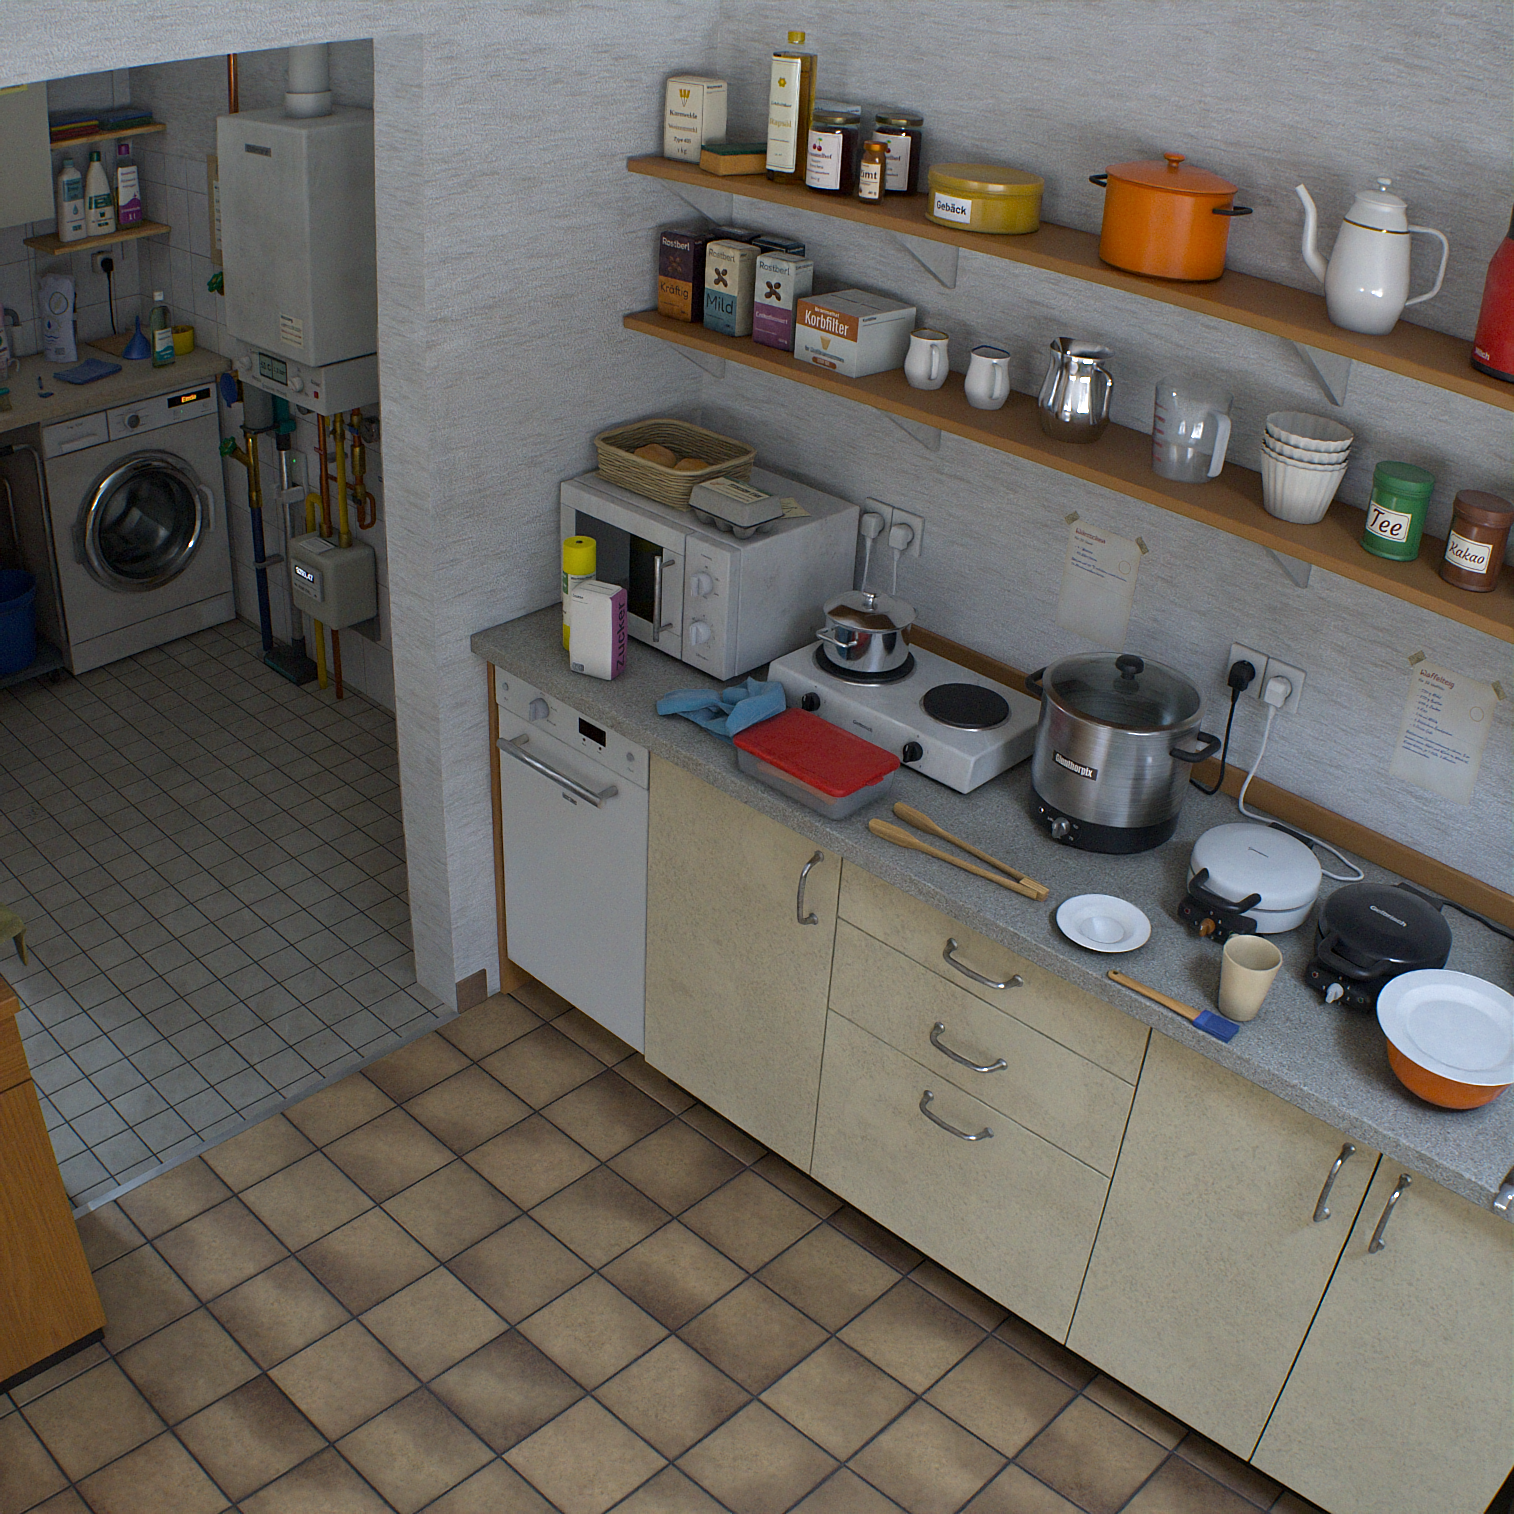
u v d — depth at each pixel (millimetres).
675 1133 3225
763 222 3031
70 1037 3335
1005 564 2920
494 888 3445
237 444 4804
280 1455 2470
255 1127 3152
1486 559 2093
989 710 2761
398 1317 2759
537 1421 2584
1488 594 2119
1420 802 2474
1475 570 2104
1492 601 2099
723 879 2866
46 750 4367
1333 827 2589
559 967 3378
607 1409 2619
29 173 4198
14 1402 2490
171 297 4818
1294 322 2117
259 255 3753
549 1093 3306
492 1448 2529
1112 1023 2331
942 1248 2794
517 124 2688
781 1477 2511
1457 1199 1986
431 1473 2472
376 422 3999
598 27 2721
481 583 3076
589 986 3320
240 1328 2699
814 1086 2890
